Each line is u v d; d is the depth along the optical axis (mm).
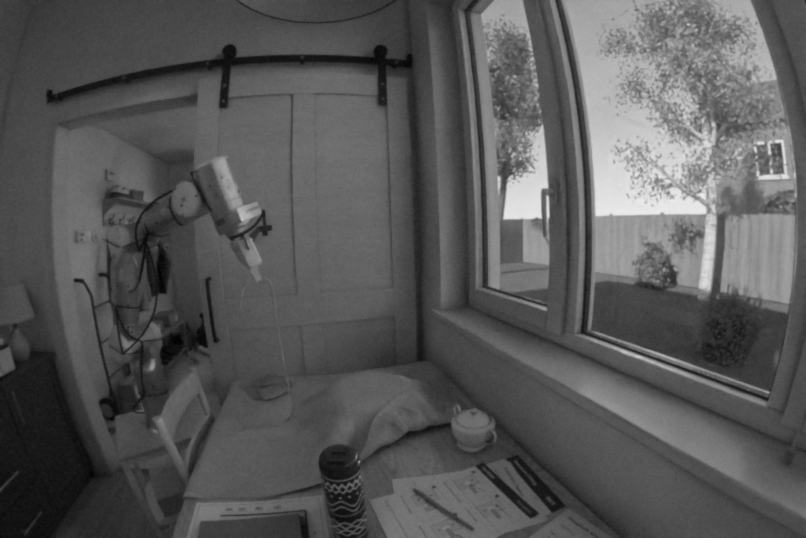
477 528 489
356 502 456
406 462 720
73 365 1134
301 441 801
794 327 243
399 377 995
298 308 1388
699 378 432
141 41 1054
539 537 433
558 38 683
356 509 456
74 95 981
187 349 3259
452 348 1269
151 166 3007
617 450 484
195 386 914
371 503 578
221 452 716
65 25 858
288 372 1415
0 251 924
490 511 530
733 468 243
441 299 1361
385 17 1380
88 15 901
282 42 1269
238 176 1261
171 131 2459
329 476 439
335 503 447
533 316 931
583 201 747
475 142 1217
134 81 1086
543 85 763
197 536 428
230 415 911
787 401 231
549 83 739
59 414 1021
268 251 1335
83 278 1803
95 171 1918
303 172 1326
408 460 728
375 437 764
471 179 1245
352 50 1365
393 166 1428
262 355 1374
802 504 116
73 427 1102
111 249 795
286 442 795
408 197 1463
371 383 970
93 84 978
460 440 736
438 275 1370
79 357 1197
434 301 1433
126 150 2404
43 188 996
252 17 1204
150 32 1059
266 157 1284
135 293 890
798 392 213
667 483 357
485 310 1259
